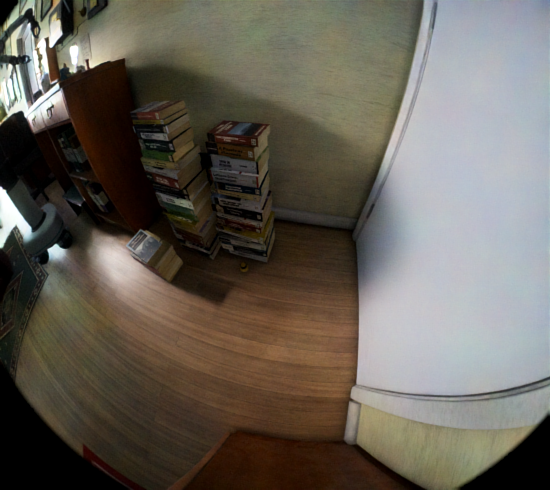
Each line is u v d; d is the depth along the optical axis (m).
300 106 0.670
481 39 0.172
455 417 0.087
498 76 0.163
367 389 0.395
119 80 0.553
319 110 0.669
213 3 0.421
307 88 0.620
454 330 0.213
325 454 0.210
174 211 0.706
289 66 0.573
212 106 0.708
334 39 0.488
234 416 0.374
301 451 0.229
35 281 0.432
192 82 0.639
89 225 0.892
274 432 0.339
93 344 0.405
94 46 0.461
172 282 0.753
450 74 0.300
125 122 0.671
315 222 1.067
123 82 0.580
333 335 0.647
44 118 0.373
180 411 0.339
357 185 0.873
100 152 0.565
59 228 0.635
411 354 0.299
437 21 0.292
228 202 0.679
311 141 0.762
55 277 0.542
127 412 0.241
